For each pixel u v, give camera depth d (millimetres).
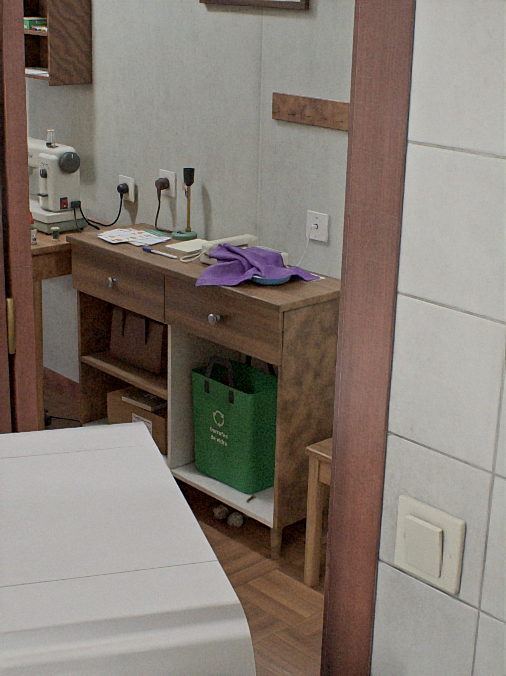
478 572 1121
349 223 1148
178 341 3458
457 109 1030
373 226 1125
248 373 3539
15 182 1903
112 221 4084
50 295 4495
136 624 996
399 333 1136
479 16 992
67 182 3849
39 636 973
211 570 1085
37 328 3805
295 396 3154
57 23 3849
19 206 1920
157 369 3662
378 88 1086
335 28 3124
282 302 3025
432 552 1142
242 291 3116
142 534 1149
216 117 3560
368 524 1214
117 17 3830
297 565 3294
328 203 3276
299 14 3213
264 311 3068
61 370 4545
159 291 3398
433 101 1048
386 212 1109
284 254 3369
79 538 1137
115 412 3818
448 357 1095
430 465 1140
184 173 3636
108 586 1052
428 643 1191
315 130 3257
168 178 3783
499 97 994
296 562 3310
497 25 981
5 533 1143
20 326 1983
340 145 3197
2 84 1852
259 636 2939
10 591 1038
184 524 1172
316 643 2915
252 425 3336
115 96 3925
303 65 3241
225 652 994
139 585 1055
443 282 1082
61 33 3870
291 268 3318
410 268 1109
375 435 1180
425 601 1182
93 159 4095
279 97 3321
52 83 3896
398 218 1100
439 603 1168
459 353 1084
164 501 1221
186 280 3272
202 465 3546
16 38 1835
